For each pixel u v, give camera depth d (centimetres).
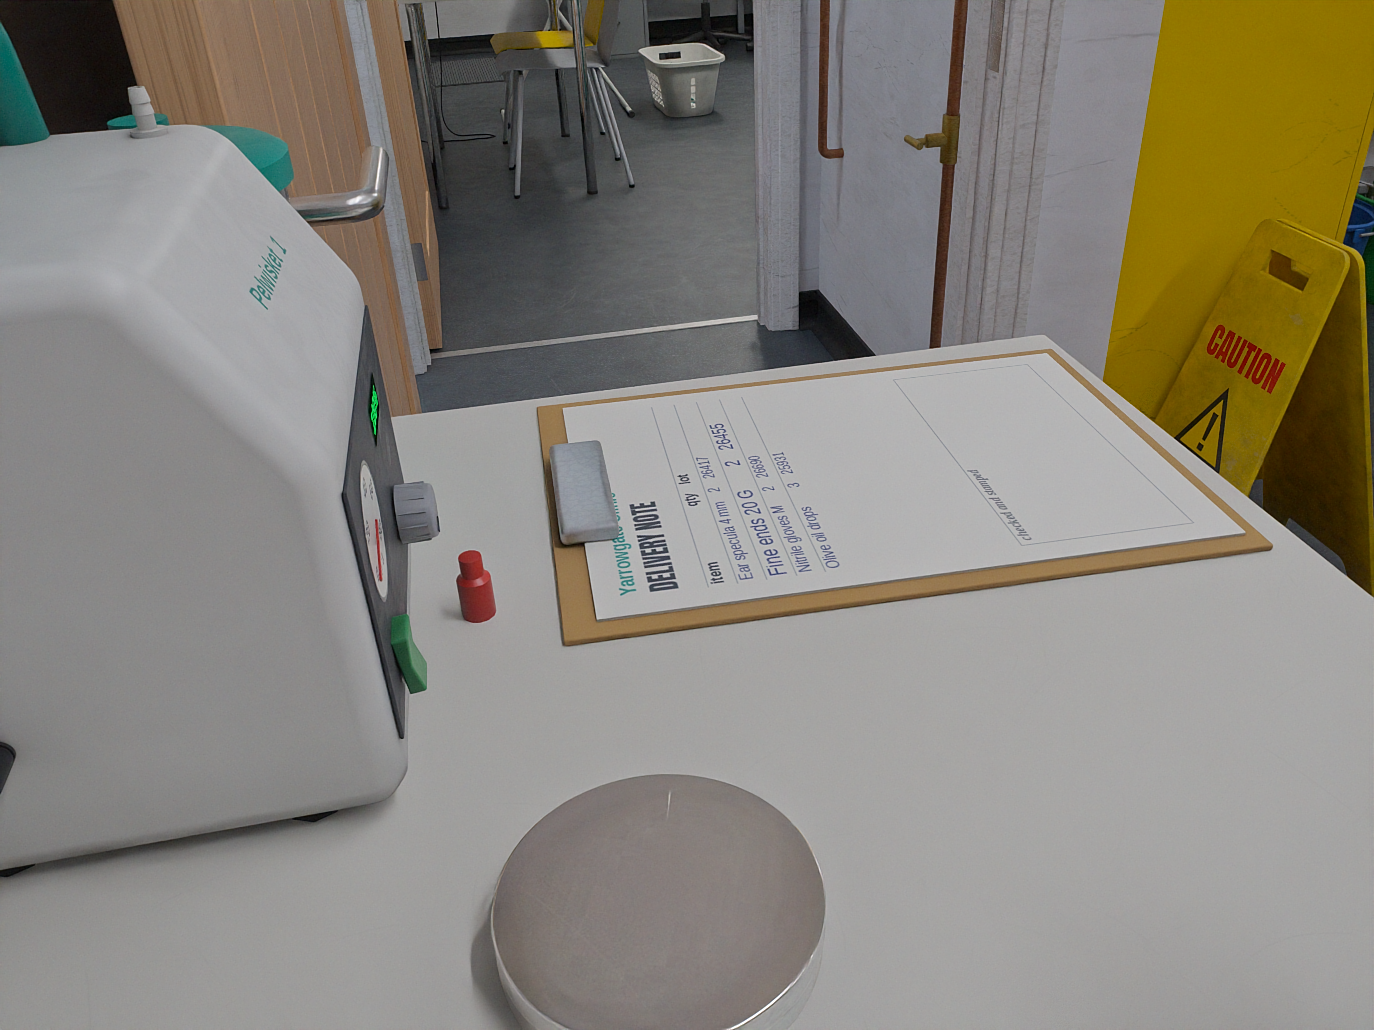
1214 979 33.0
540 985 31.5
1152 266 190.1
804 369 70.3
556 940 32.7
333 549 33.8
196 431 30.8
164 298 29.9
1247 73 176.1
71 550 31.8
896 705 43.6
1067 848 37.3
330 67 120.2
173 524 32.0
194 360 30.1
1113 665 45.0
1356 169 188.6
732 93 574.3
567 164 469.7
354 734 37.0
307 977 34.4
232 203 38.7
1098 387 66.2
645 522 54.8
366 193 69.4
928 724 42.6
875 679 44.9
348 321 41.9
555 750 42.3
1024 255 174.4
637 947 32.4
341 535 33.9
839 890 36.2
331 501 33.2
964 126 171.8
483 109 569.0
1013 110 163.2
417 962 34.7
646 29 667.1
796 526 53.9
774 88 275.0
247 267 36.3
